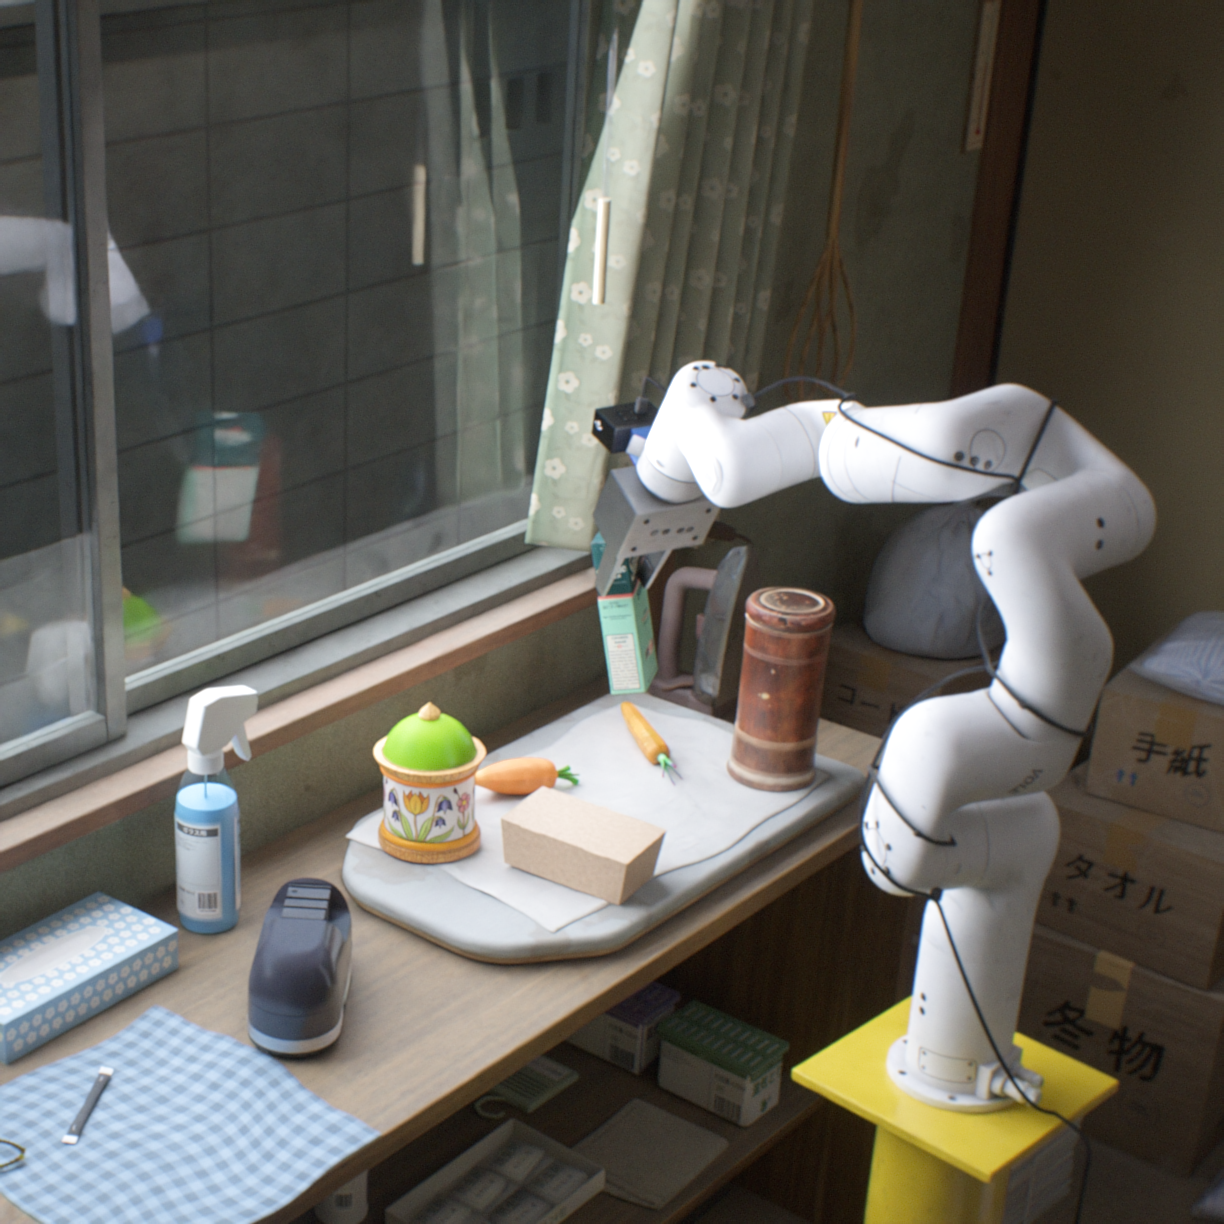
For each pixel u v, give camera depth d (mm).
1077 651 1757
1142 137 3141
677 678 2763
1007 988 1967
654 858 2259
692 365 2095
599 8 2530
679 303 2567
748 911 2318
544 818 2269
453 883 2268
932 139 3089
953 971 1965
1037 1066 2070
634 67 2394
